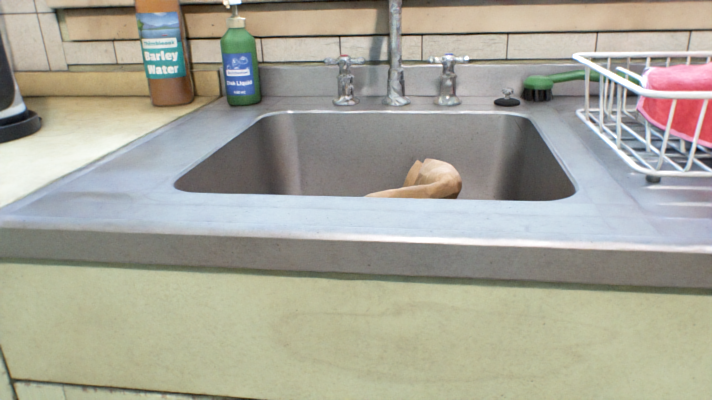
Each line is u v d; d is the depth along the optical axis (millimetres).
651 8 880
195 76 1025
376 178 909
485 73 951
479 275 433
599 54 770
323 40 981
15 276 515
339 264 447
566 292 440
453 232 433
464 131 865
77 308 519
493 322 460
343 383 507
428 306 463
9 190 559
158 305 504
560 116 828
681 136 575
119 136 760
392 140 886
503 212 472
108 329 523
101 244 474
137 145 717
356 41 973
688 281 410
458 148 874
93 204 518
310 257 449
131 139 742
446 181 738
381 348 486
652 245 405
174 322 508
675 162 607
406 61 980
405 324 473
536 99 898
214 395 545
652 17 885
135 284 498
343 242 439
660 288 427
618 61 930
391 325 476
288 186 928
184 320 506
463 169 884
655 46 907
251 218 476
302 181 930
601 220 451
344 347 492
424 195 739
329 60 914
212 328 505
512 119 841
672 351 447
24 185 572
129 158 661
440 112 862
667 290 427
